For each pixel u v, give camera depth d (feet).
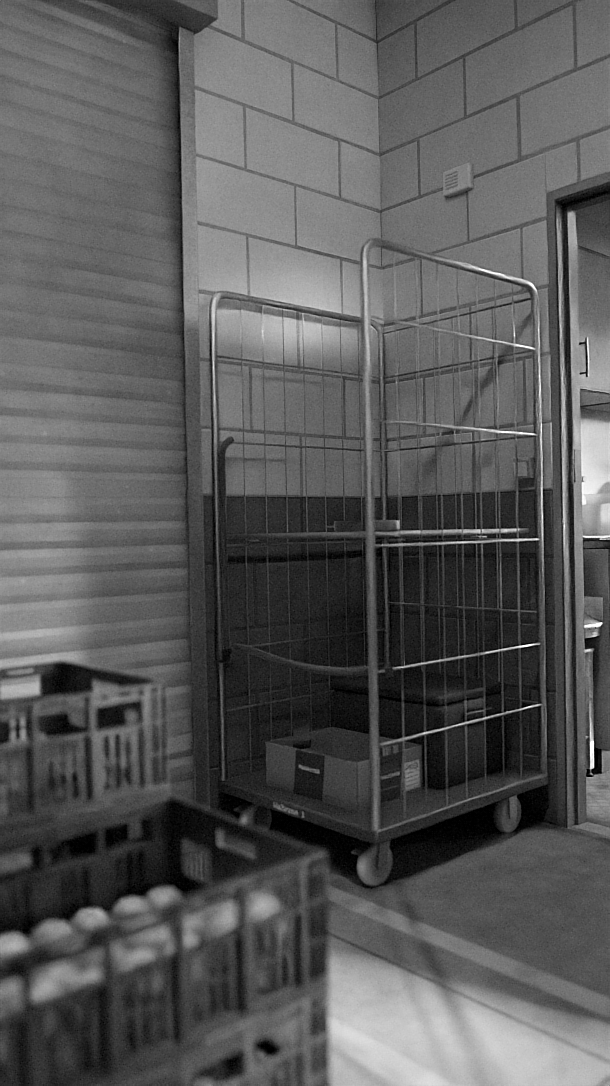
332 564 11.070
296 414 10.693
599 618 11.194
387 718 9.653
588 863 8.794
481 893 8.143
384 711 9.683
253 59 10.292
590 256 12.878
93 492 8.757
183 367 9.488
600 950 6.982
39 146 8.472
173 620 9.313
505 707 9.916
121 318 9.018
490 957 6.918
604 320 13.114
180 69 9.294
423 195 11.142
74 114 8.729
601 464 15.176
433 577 11.169
